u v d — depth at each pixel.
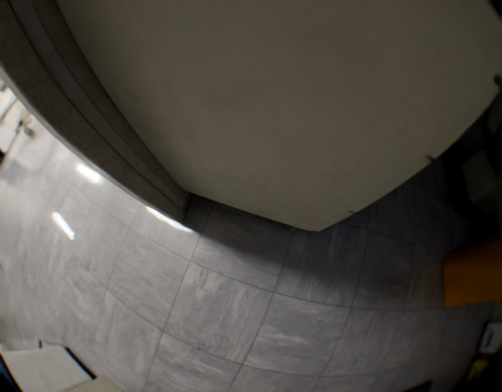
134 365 0.338
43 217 0.629
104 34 0.102
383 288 0.439
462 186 0.516
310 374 0.325
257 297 0.484
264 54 0.105
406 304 0.381
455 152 0.681
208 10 0.081
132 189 0.328
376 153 0.142
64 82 0.124
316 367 0.338
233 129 0.199
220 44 0.106
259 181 0.299
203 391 0.307
